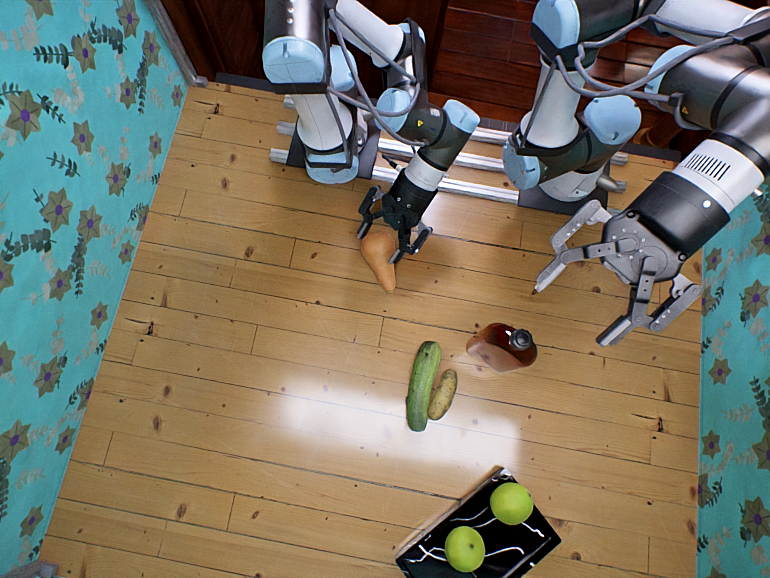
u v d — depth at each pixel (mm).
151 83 913
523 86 2004
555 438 894
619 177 1024
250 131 1037
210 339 928
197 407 898
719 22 532
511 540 836
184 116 1043
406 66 725
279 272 963
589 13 589
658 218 439
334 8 606
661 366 929
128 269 953
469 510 847
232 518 853
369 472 875
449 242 983
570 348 935
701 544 843
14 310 677
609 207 1007
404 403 905
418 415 864
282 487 867
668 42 2065
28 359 723
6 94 600
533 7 2098
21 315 692
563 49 605
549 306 954
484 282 964
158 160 990
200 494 862
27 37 615
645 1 597
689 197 428
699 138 1777
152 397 901
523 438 893
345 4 646
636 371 926
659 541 854
